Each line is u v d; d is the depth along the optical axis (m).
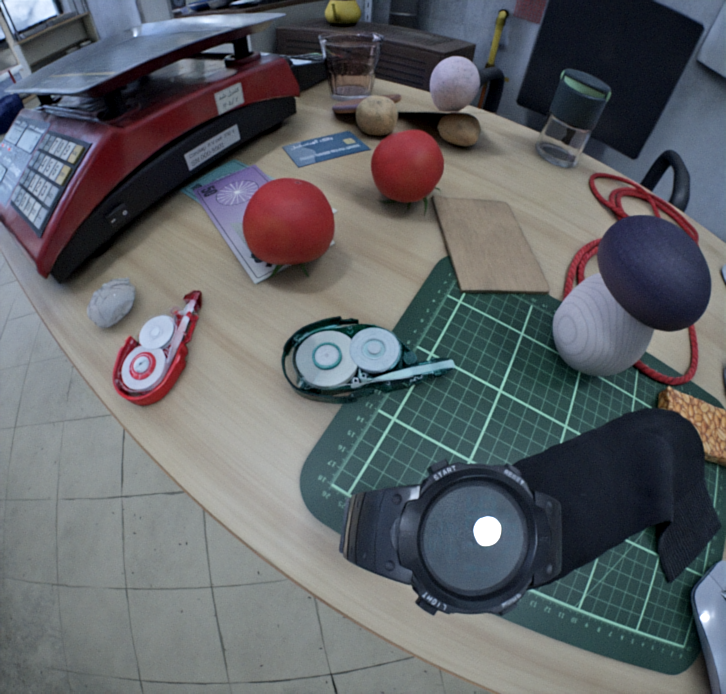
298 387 0.202
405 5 0.822
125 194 0.236
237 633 0.648
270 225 0.191
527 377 0.209
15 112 1.302
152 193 0.260
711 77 0.532
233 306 0.229
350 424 0.190
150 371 0.190
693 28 0.427
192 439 0.182
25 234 0.199
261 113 0.316
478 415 0.195
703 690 0.098
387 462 0.180
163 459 0.174
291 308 0.230
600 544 0.154
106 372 0.198
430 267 0.255
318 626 0.676
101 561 0.689
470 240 0.266
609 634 0.128
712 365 0.224
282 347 0.215
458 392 0.202
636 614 0.132
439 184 0.313
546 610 0.139
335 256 0.256
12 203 0.215
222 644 0.628
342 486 0.172
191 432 0.184
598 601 0.139
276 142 0.346
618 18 0.527
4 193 0.227
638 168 0.893
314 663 0.626
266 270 0.244
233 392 0.198
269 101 0.314
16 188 0.213
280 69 0.293
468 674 0.125
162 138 0.234
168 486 0.821
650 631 0.125
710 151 0.682
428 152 0.235
